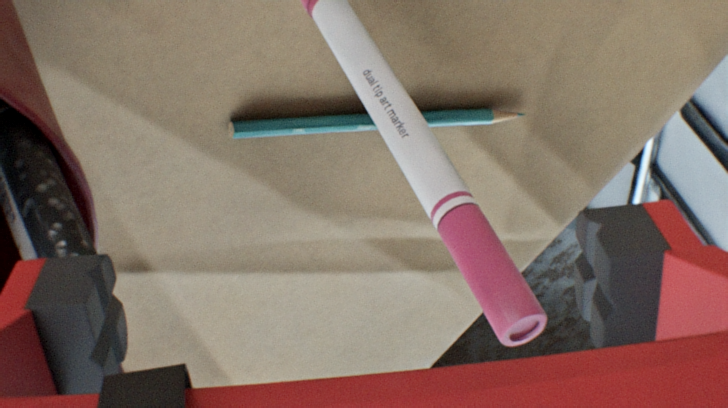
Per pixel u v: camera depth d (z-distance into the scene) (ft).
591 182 1.658
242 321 1.571
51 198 0.596
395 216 1.519
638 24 1.399
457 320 1.825
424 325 1.793
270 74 1.211
